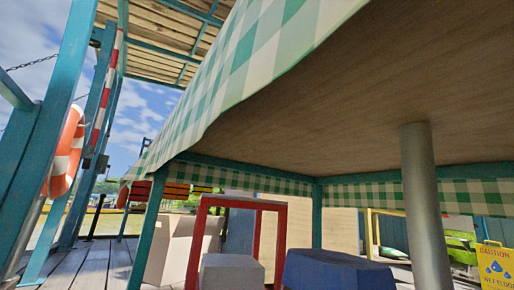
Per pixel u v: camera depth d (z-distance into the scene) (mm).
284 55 96
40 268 1833
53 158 1266
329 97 341
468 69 269
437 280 346
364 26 217
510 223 3152
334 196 1003
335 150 602
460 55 249
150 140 4096
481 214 631
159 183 702
